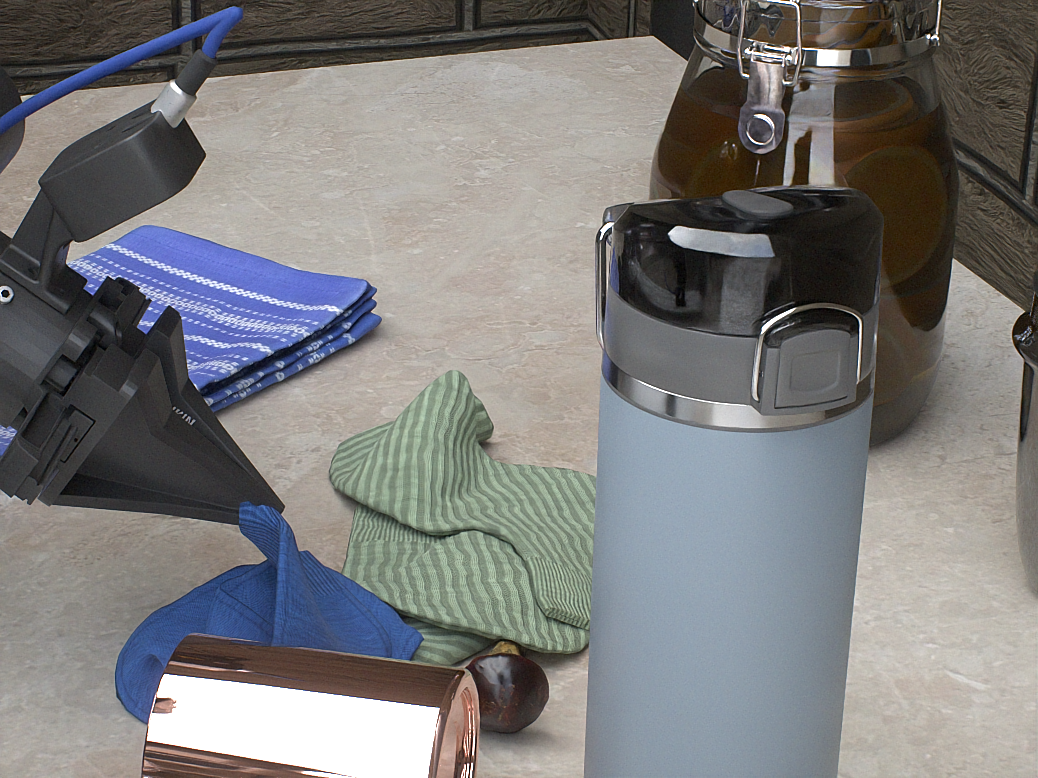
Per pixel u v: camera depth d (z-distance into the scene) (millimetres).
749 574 698
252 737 776
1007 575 1011
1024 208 1652
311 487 1067
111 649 944
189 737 779
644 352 683
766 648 710
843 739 899
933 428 1132
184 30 825
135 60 833
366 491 1036
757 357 663
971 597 994
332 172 1416
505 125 1495
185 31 825
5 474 797
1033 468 957
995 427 1135
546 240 1329
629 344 688
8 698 912
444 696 780
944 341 1220
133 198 823
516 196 1388
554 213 1365
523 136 1478
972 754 892
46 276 846
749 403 675
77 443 844
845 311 667
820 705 731
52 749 882
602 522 723
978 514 1058
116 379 842
